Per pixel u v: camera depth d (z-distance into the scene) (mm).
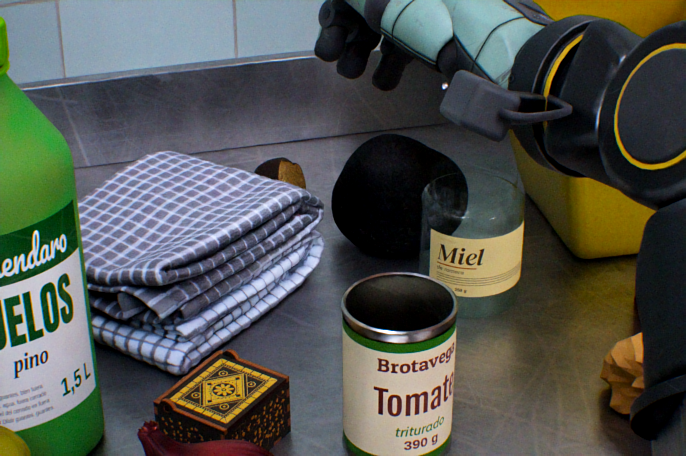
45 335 707
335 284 945
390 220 958
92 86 1084
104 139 1110
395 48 657
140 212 904
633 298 925
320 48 643
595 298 926
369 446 750
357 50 655
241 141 1146
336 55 644
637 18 1055
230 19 1106
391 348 712
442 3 559
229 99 1124
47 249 688
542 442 781
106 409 813
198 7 1093
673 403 408
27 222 672
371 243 971
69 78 1086
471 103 437
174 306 828
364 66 659
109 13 1074
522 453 772
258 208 888
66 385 732
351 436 759
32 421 724
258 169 1025
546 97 501
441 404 743
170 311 827
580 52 489
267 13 1112
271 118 1143
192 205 908
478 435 788
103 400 821
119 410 812
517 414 806
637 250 974
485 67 532
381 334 708
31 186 667
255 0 1103
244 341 881
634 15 1053
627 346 789
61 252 699
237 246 867
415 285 762
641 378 773
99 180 1096
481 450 775
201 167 960
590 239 954
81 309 729
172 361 835
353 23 643
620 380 797
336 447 779
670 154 430
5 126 657
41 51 1073
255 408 750
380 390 727
